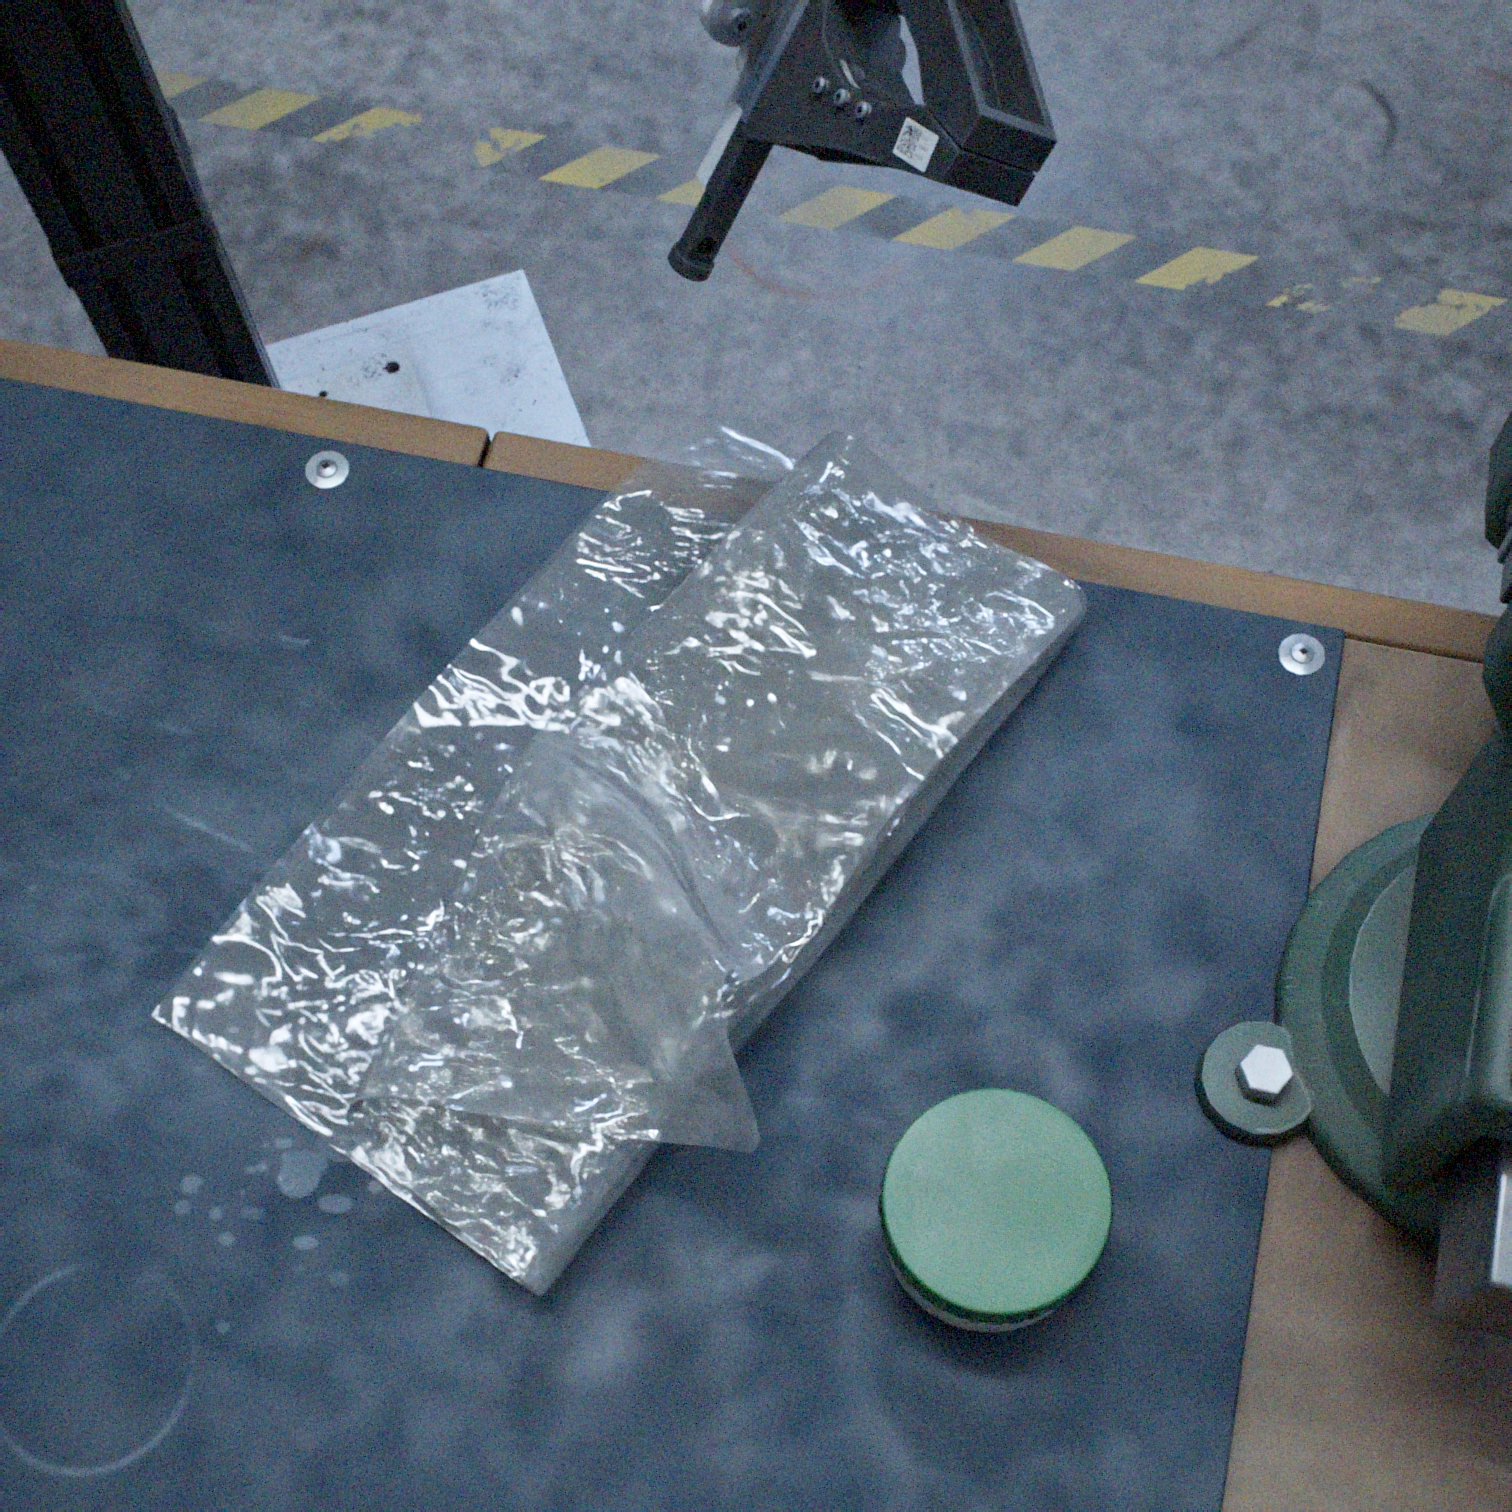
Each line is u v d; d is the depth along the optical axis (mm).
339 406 640
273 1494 510
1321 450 1692
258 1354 524
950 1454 511
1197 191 1797
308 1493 510
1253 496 1676
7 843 580
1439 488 1675
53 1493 511
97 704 597
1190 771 583
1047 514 1672
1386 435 1696
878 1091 548
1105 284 1760
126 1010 560
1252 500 1674
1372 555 1652
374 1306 528
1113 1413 514
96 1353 524
